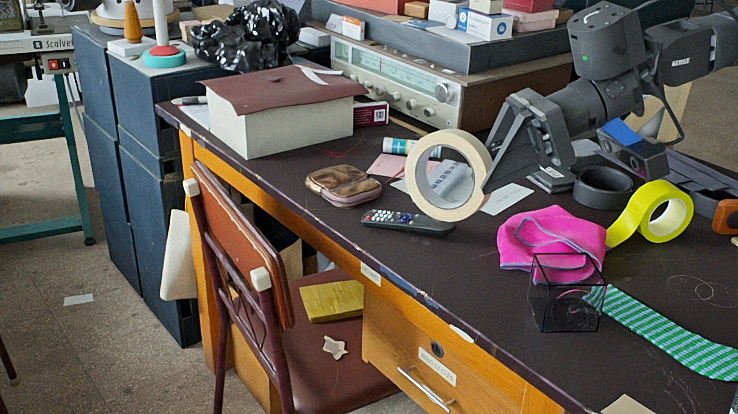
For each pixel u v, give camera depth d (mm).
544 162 781
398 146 1413
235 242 1210
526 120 776
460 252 1094
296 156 1408
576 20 761
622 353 886
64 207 2782
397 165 1377
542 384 844
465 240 1128
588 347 895
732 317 960
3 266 2395
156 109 1663
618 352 887
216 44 1723
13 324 2115
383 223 1141
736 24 786
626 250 1113
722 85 4457
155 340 2066
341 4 1740
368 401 1279
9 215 2713
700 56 791
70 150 2534
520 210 1225
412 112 1587
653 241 1132
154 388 1887
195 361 1988
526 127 779
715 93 4306
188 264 1813
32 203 2805
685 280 1040
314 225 1194
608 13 743
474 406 1048
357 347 1358
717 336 922
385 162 1389
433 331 1046
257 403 1847
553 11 1545
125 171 1991
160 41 1714
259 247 1061
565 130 754
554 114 745
